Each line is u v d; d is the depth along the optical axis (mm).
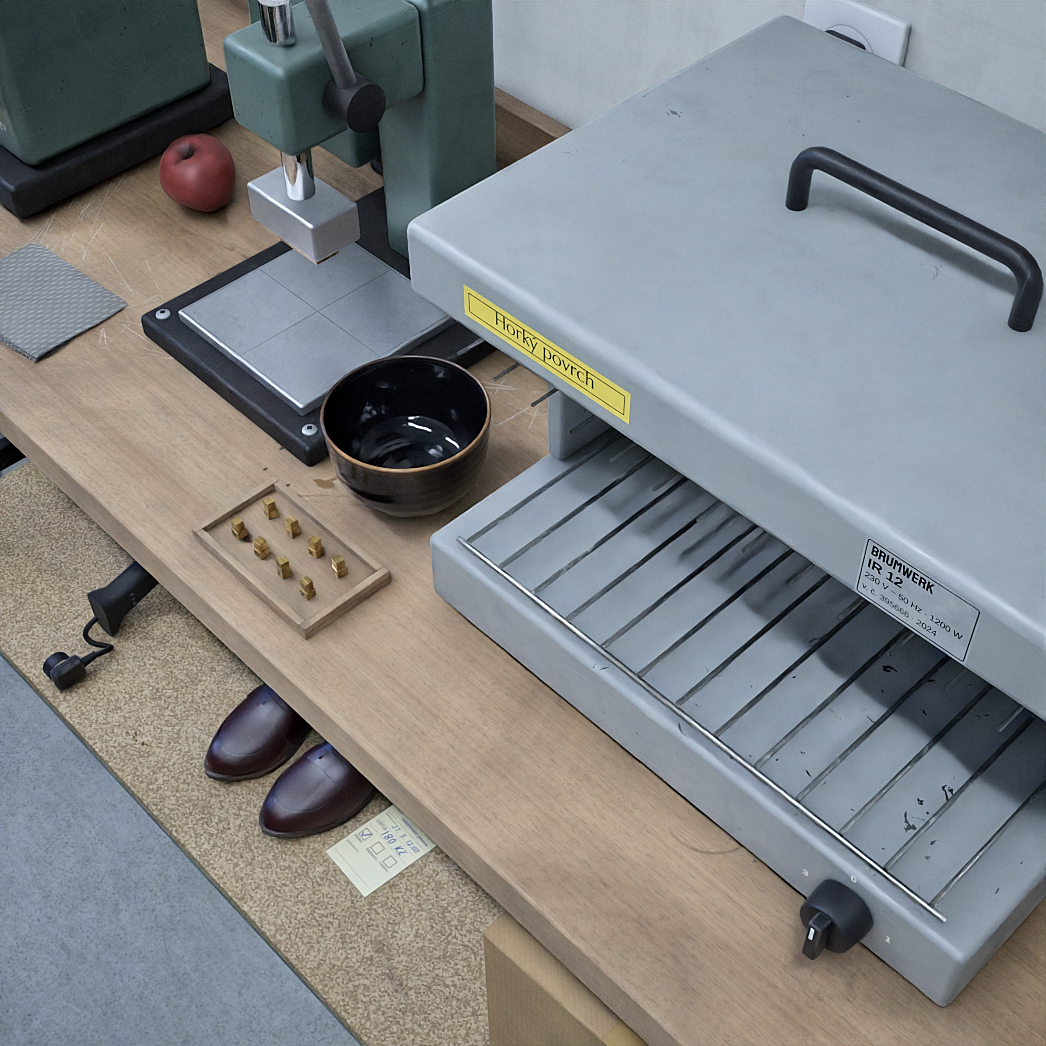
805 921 833
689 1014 835
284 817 1692
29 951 1817
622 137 855
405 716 974
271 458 1136
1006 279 764
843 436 687
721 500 724
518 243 788
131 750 1797
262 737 1756
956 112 869
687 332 738
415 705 979
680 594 950
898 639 911
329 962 1610
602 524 992
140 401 1181
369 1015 1569
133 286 1279
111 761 1787
